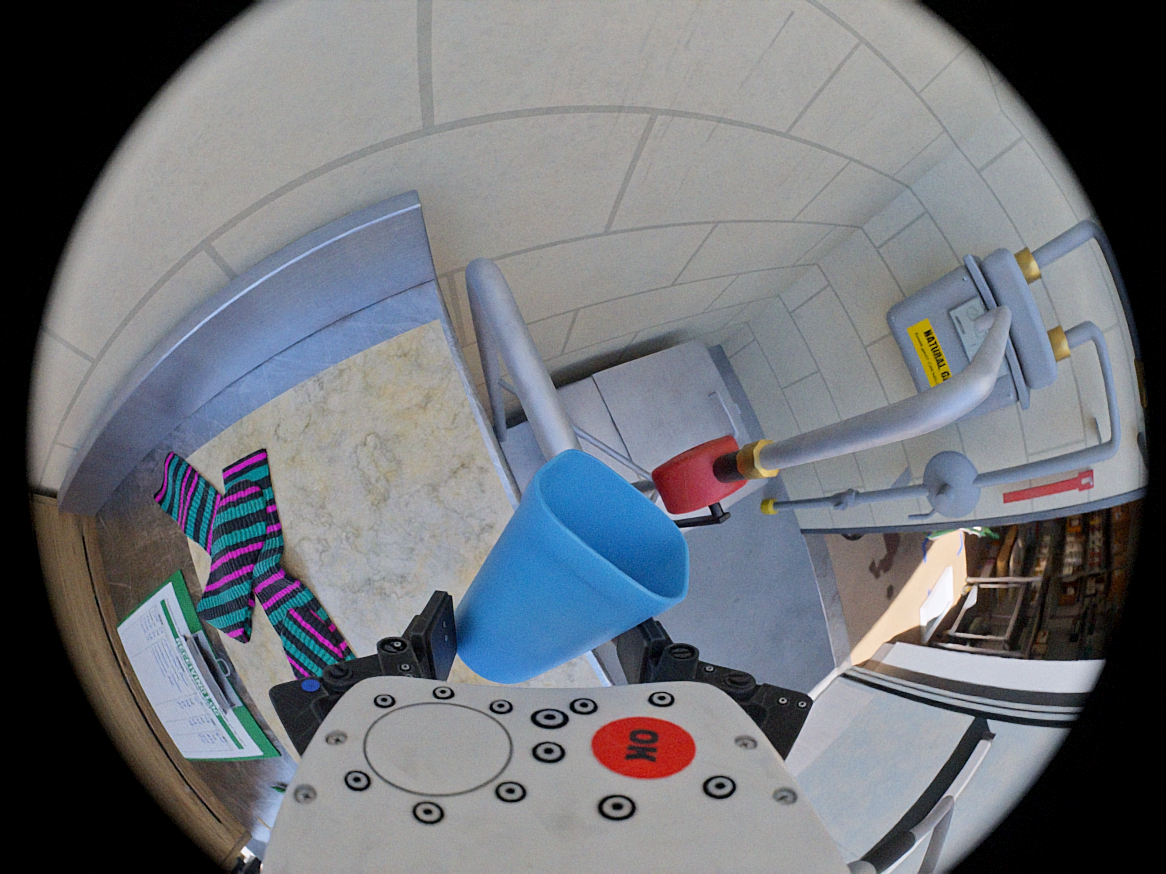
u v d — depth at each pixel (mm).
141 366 126
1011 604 1253
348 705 54
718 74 182
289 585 215
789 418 1195
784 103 221
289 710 54
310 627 214
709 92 208
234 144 79
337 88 97
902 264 558
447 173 231
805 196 440
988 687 504
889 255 581
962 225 342
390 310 285
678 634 1157
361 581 242
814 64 149
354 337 274
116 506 153
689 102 221
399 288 282
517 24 106
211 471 218
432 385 282
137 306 100
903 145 271
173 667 143
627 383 887
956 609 1580
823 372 970
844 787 615
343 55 74
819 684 1230
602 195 344
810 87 188
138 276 83
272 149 108
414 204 202
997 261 233
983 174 206
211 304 155
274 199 149
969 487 474
